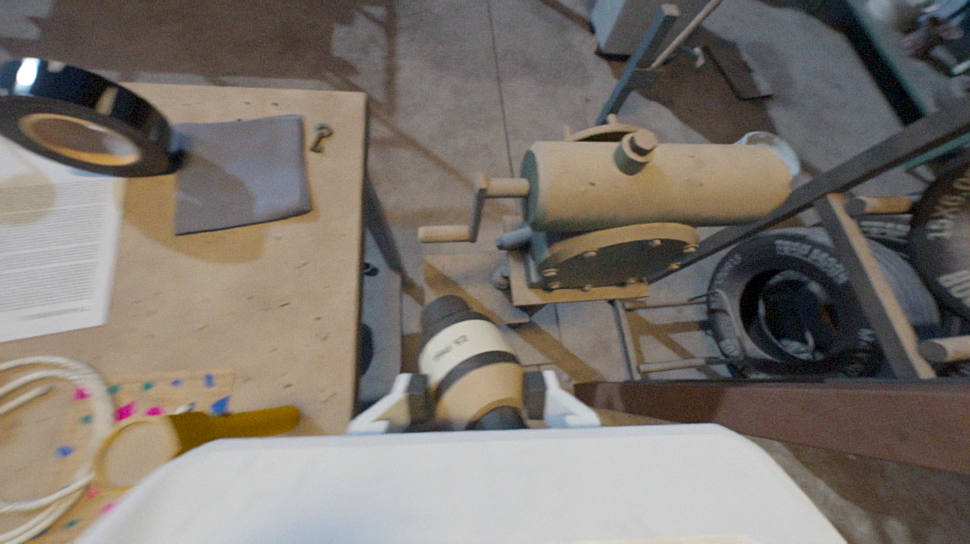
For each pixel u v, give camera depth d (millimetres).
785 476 98
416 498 89
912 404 347
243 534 80
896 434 360
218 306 390
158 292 385
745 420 544
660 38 1294
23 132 342
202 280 397
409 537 80
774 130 2004
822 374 958
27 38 1479
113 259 391
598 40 1932
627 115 1837
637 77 1449
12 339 348
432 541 79
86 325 363
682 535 82
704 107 1984
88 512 311
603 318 1417
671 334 1437
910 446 350
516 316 905
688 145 410
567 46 1994
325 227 443
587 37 2051
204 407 352
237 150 457
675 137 1832
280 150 466
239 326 386
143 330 370
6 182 402
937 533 1309
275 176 451
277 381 372
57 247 385
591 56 1994
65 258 383
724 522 85
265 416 297
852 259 573
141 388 350
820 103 2164
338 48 1725
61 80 323
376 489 92
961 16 2178
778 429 490
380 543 79
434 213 1473
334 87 1634
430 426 1177
